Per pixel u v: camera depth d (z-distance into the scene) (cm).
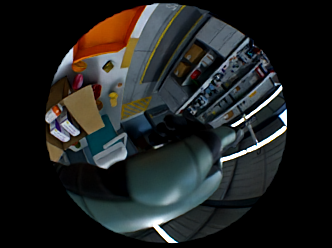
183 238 58.7
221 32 69.3
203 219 101.8
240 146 279.6
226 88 174.7
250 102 139.8
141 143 490.8
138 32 22.5
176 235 75.6
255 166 132.1
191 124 8.3
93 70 25.7
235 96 165.3
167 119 7.7
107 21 8.9
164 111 364.2
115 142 53.9
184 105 205.9
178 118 7.8
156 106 361.3
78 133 33.1
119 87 48.5
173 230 98.4
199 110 257.5
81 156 158.1
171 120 7.5
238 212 59.5
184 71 176.7
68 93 17.9
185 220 125.8
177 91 200.7
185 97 192.8
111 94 46.4
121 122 280.2
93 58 20.6
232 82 156.3
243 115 163.1
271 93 236.6
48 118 10.5
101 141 49.3
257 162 136.8
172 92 211.9
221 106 188.7
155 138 9.3
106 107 54.8
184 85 203.3
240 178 149.2
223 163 286.0
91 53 13.2
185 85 205.6
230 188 149.6
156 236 82.3
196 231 69.0
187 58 148.9
